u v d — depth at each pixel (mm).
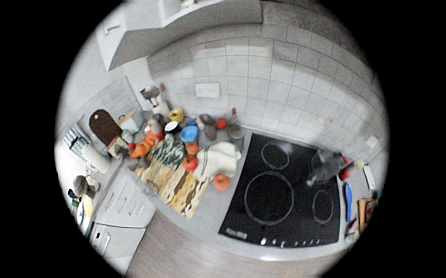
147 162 401
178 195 325
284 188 304
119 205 396
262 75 328
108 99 494
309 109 322
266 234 200
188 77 461
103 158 366
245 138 514
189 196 324
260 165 391
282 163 382
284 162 383
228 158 403
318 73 198
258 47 246
